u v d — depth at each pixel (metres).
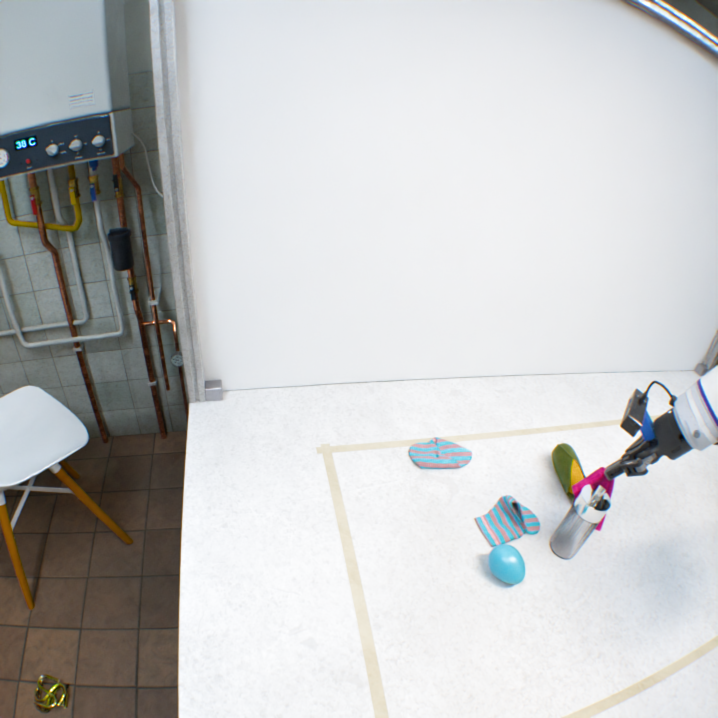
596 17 0.538
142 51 1.078
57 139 0.994
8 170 1.019
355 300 0.985
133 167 1.331
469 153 0.773
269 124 0.727
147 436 2.070
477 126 0.734
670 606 0.592
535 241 0.904
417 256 0.924
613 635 0.577
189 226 0.846
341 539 0.780
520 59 0.631
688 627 0.550
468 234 0.893
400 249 0.912
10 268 1.485
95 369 1.825
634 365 1.175
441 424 1.008
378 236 0.890
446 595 0.683
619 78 0.624
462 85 0.679
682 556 0.668
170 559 1.568
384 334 1.048
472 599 0.672
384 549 0.761
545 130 0.729
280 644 0.633
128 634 1.336
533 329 1.065
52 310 1.626
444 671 0.582
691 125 0.664
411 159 0.783
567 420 1.011
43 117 0.942
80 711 1.119
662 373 1.191
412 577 0.714
